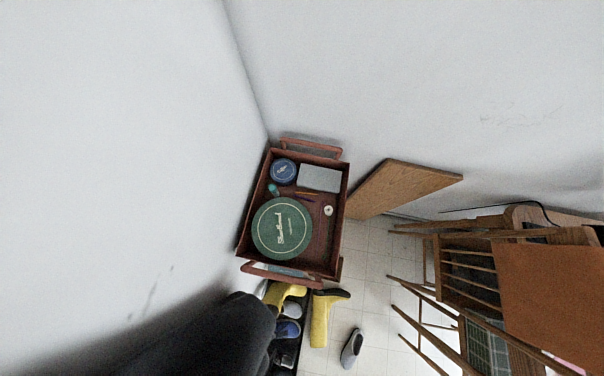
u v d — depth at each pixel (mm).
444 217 972
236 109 271
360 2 159
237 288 464
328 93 284
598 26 132
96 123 98
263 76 274
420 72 213
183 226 201
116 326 133
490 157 348
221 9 181
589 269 274
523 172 371
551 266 324
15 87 66
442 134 316
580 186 370
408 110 281
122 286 134
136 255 143
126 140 118
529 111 226
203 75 181
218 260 315
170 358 152
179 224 193
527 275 360
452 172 448
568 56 157
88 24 84
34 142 75
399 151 410
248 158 369
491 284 617
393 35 180
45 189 82
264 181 476
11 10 61
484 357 511
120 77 105
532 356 332
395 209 1032
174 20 132
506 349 502
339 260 1049
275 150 473
